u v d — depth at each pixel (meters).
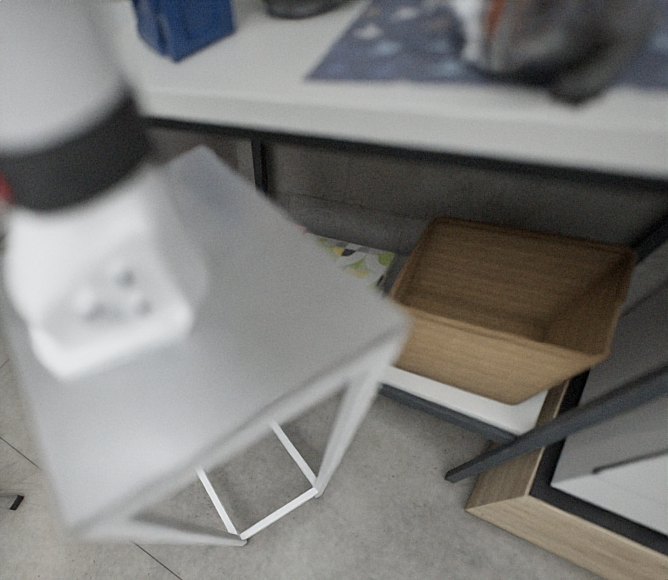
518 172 0.326
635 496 0.581
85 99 0.162
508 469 0.839
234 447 0.270
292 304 0.276
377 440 1.099
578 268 0.646
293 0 0.398
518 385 0.641
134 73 0.448
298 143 0.415
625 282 0.557
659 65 0.262
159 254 0.232
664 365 0.420
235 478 1.135
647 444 0.516
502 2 0.271
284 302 0.278
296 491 1.079
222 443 0.246
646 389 0.437
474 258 0.728
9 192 0.195
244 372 0.257
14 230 0.224
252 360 0.260
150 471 0.236
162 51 0.442
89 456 0.251
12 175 0.182
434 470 1.028
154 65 0.446
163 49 0.441
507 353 0.586
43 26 0.138
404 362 0.758
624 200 0.629
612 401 0.479
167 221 0.236
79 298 0.239
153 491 0.254
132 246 0.221
